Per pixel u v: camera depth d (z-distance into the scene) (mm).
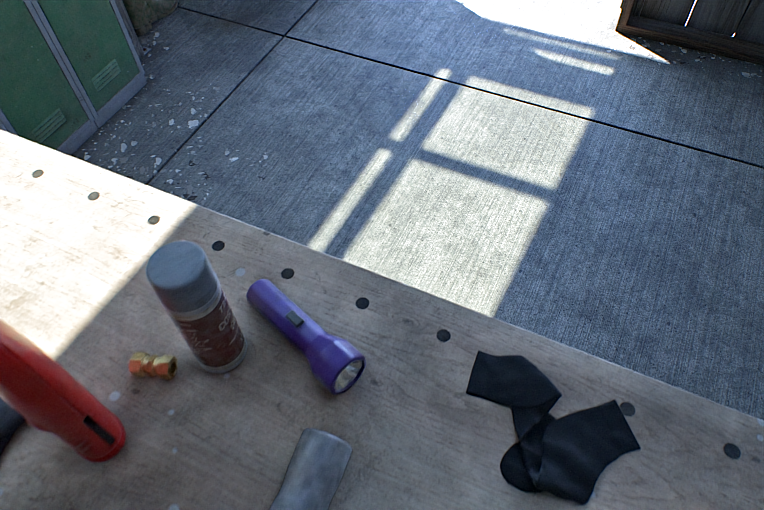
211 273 668
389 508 687
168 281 635
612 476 700
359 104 2406
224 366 780
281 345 812
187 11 2821
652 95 2380
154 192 979
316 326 781
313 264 887
